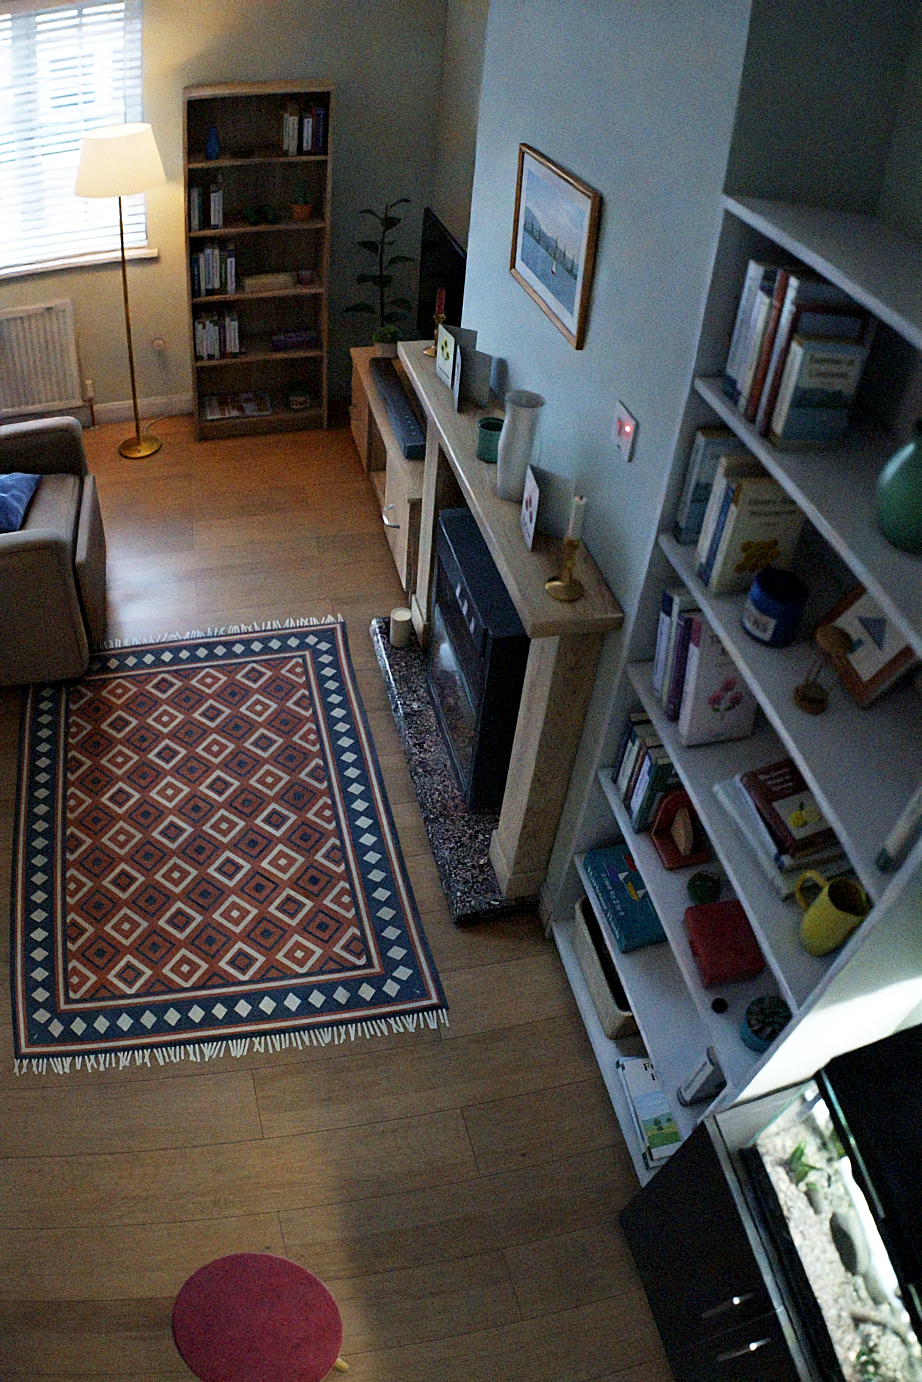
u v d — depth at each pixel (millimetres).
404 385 3729
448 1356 1687
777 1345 1172
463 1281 1826
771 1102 1467
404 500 3244
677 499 1582
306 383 4272
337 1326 1350
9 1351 1547
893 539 1113
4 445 3078
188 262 3610
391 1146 2066
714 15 1125
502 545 1970
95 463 4051
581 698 2070
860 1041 1478
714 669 1606
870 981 1255
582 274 1774
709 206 1290
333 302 4207
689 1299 1513
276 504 3875
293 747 2936
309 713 3044
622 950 2035
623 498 1783
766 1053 1392
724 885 1834
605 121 1561
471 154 3321
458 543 2567
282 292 3822
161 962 2364
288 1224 1898
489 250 2347
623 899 2090
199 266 3661
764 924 1419
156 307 3996
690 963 1703
